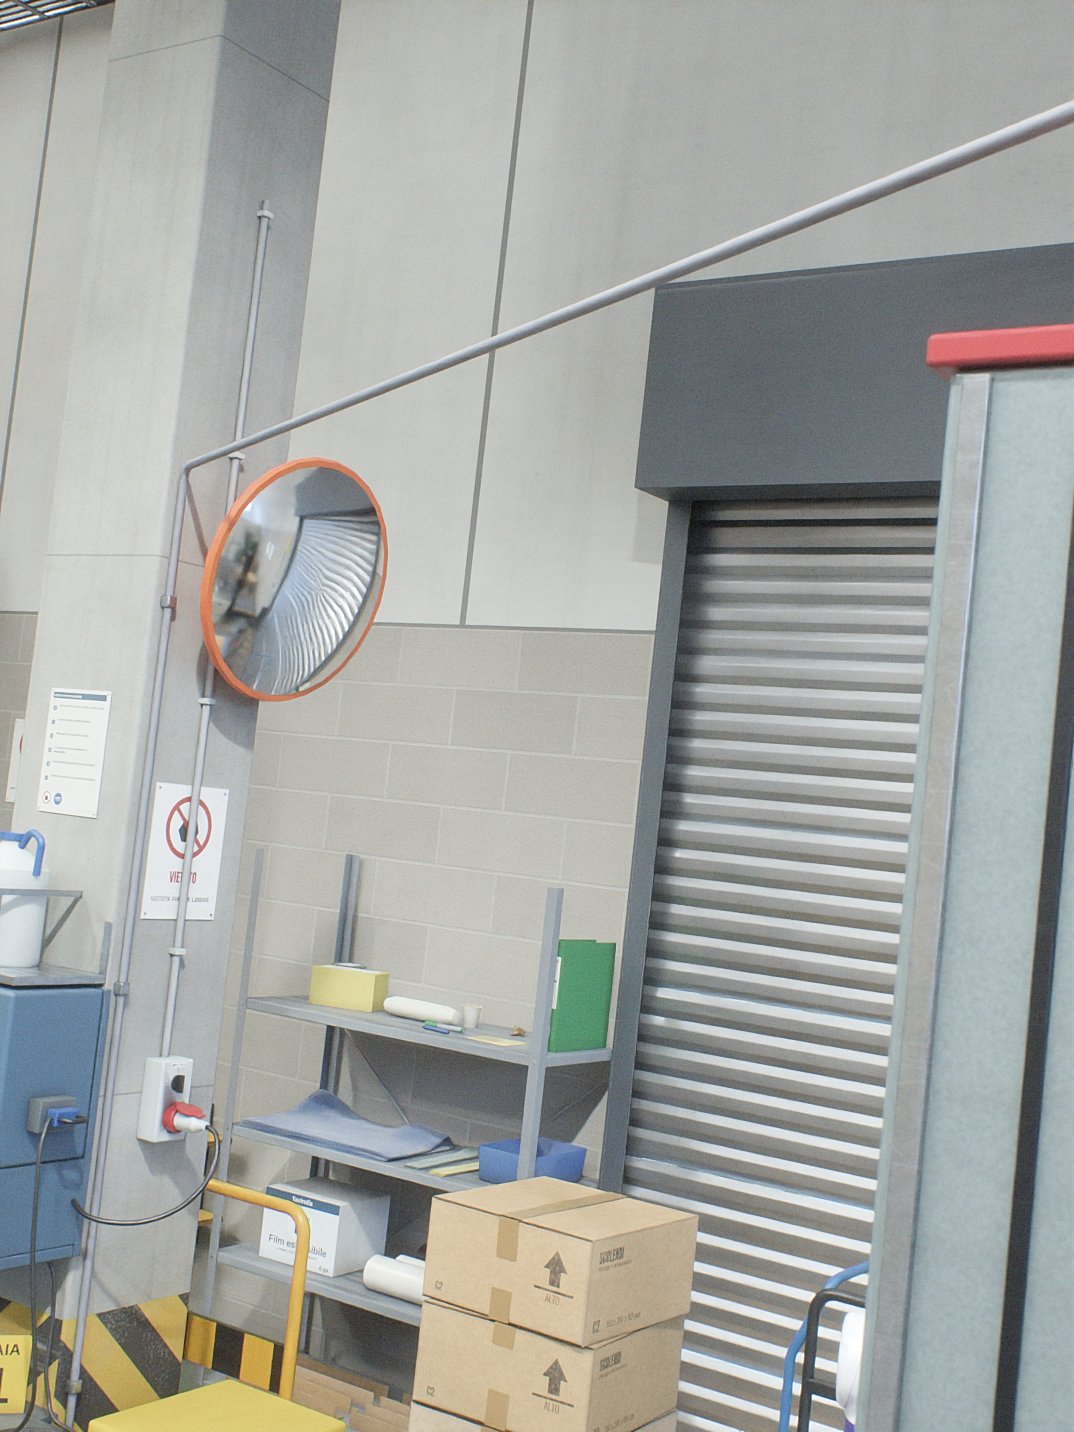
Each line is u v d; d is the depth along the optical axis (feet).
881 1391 4.696
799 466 15.849
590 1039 16.900
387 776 19.404
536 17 19.443
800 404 15.916
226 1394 13.335
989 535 4.844
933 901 4.770
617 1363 10.939
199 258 13.304
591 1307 10.711
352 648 14.308
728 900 16.659
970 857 4.770
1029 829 4.687
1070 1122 4.538
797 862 16.334
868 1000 15.753
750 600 17.022
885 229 16.723
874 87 16.963
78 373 13.858
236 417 13.723
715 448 16.368
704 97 18.062
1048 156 15.883
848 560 16.456
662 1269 11.373
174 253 13.384
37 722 13.658
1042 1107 4.583
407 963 18.950
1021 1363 4.539
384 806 19.380
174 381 13.220
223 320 13.550
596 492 18.259
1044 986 4.587
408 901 19.039
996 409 4.874
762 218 17.505
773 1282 15.898
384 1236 18.077
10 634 23.324
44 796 13.494
